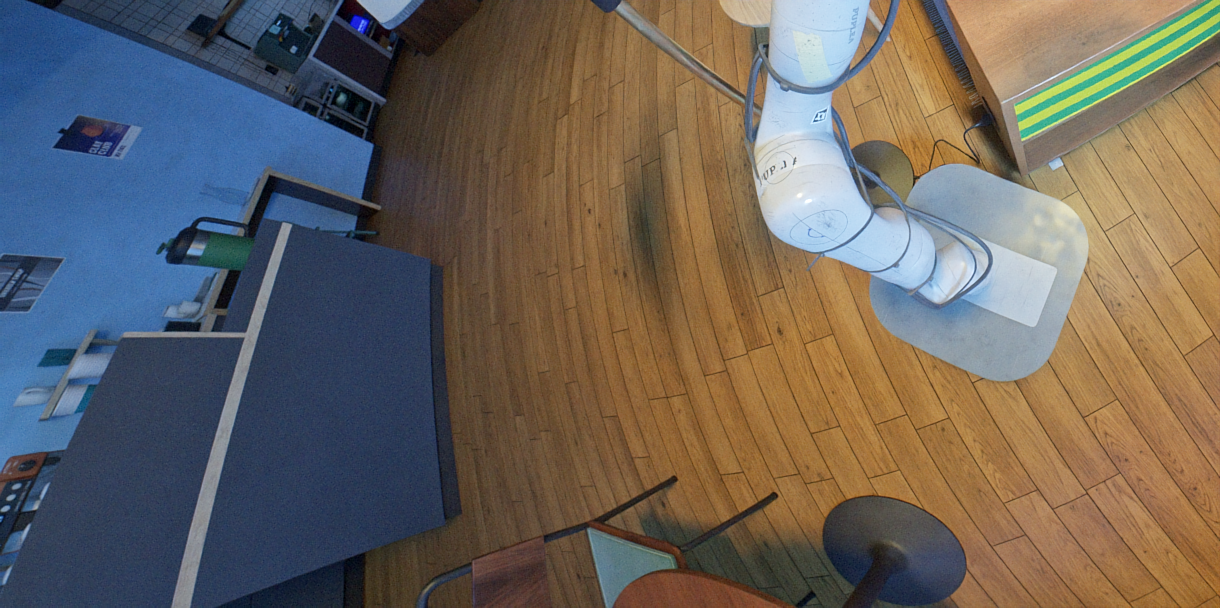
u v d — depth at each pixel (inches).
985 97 39.98
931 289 22.69
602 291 36.45
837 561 20.26
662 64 59.38
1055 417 34.43
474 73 54.97
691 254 42.55
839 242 13.46
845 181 13.30
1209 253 44.58
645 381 30.36
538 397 21.66
